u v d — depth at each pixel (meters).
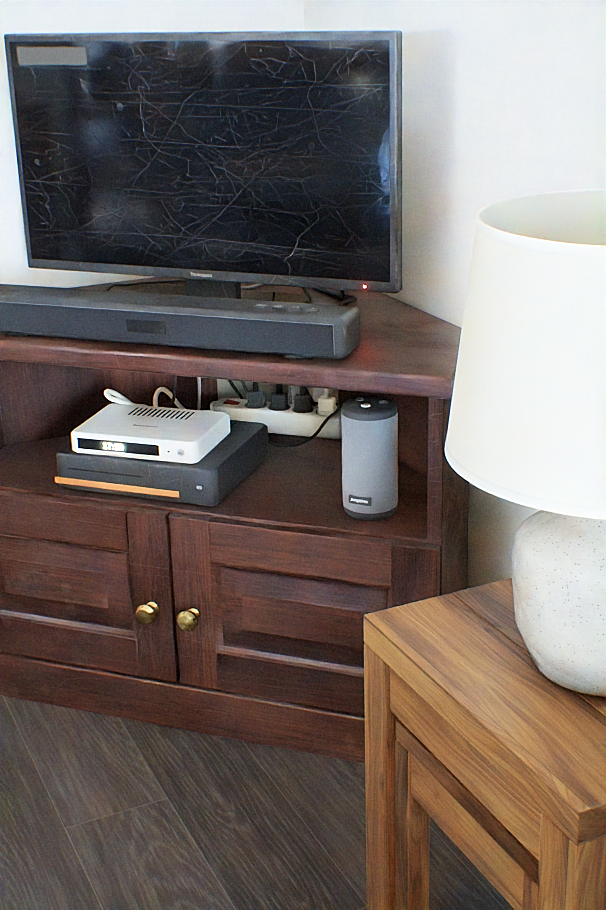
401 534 1.791
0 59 2.011
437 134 1.869
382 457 1.795
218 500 1.894
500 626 1.395
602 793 1.113
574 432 1.076
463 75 1.779
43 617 2.041
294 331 1.705
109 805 1.836
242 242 1.914
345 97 1.777
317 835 1.761
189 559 1.895
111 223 1.987
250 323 1.723
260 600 1.879
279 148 1.840
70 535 1.956
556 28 1.572
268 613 1.882
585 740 1.189
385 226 1.821
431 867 1.692
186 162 1.903
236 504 1.905
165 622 1.952
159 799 1.846
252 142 1.853
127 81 1.893
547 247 1.056
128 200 1.962
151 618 1.919
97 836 1.771
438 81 1.841
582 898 1.128
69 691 2.063
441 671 1.310
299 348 1.711
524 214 1.265
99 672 2.029
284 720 1.934
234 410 2.194
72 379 2.181
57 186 2.001
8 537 2.010
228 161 1.877
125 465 1.918
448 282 1.915
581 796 1.110
